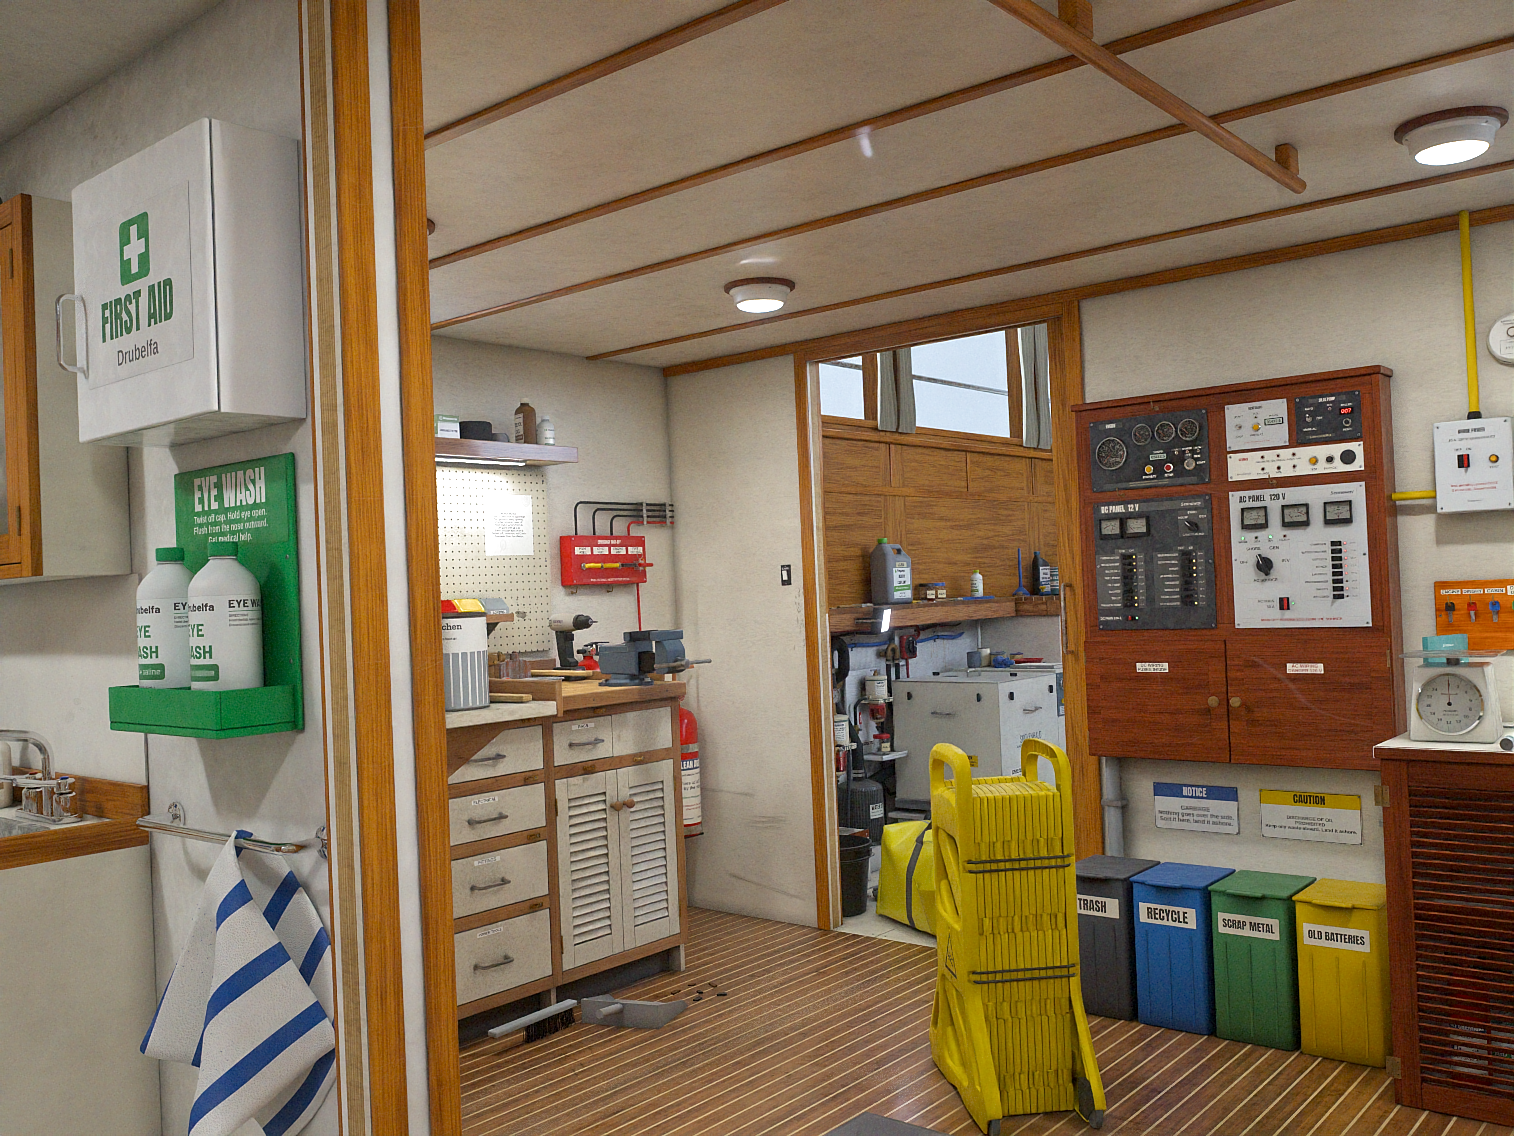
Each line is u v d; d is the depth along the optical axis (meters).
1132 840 3.760
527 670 4.229
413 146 1.605
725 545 4.750
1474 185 2.934
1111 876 3.442
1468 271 3.133
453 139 2.380
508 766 3.546
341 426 1.531
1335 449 3.280
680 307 3.877
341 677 1.539
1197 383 3.617
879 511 5.968
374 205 1.573
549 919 3.633
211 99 1.819
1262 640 3.391
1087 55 1.917
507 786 3.540
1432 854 2.769
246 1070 1.607
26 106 2.132
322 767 1.660
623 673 3.953
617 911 3.830
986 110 2.346
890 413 6.007
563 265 3.325
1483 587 3.154
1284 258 3.442
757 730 4.666
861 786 5.398
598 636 4.610
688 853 4.893
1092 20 1.914
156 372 1.663
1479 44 2.126
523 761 3.586
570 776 3.714
